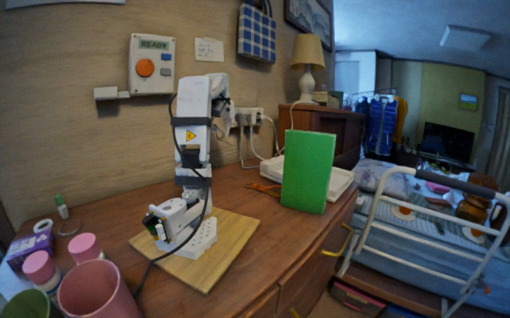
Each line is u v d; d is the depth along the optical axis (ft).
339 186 1.370
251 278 0.682
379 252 1.703
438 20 3.252
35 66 0.554
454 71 5.915
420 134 8.561
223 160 2.219
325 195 1.109
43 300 0.195
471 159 6.227
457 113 6.472
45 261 0.303
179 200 0.784
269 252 0.841
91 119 1.044
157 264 0.672
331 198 1.310
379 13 4.468
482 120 5.468
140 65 1.132
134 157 1.408
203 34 1.564
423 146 8.019
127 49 1.094
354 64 9.333
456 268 1.188
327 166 1.055
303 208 1.211
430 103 7.644
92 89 0.986
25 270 0.222
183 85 0.818
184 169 0.849
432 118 7.768
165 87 1.369
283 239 0.938
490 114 4.946
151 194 1.360
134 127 1.349
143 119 1.395
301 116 2.231
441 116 7.303
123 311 0.309
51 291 0.282
